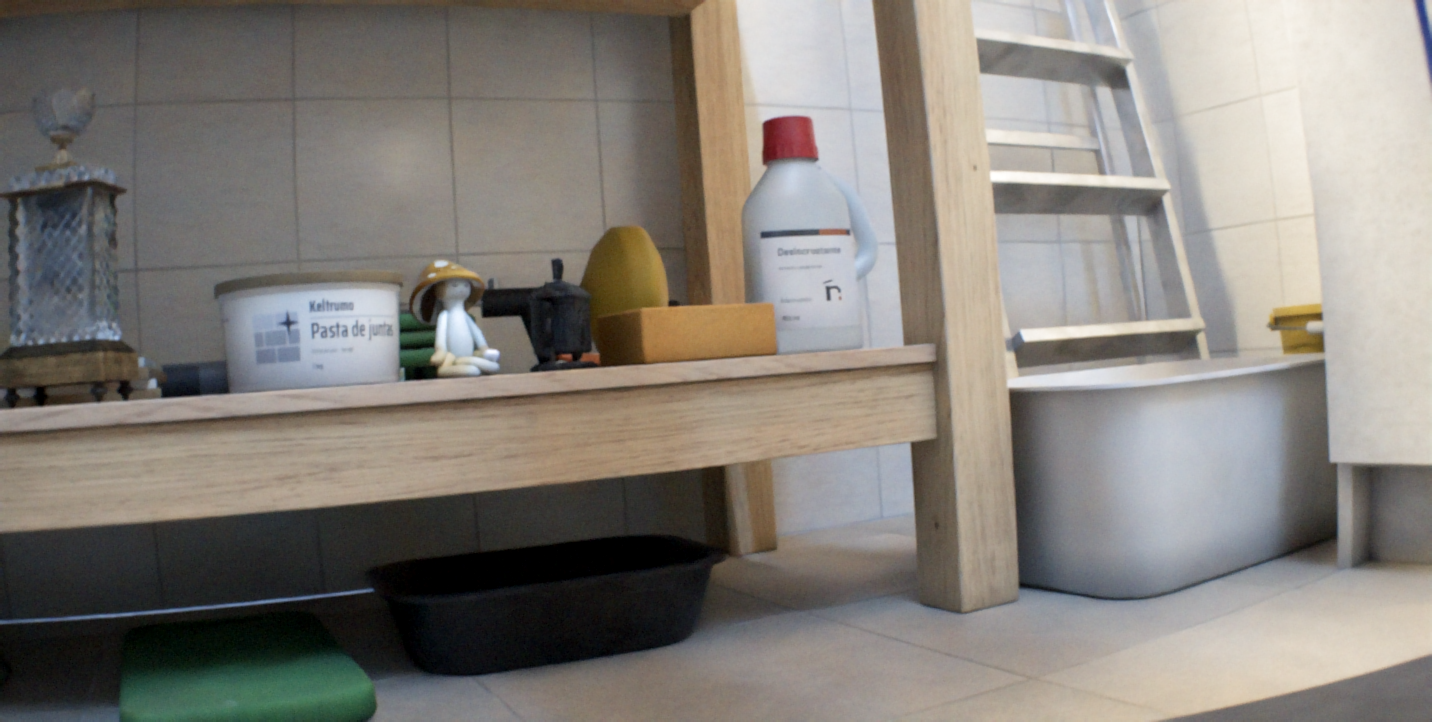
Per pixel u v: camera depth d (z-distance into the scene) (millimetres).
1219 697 677
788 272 1036
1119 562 983
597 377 886
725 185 1453
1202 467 994
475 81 1427
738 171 1462
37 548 1170
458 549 1395
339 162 1349
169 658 881
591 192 1489
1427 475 917
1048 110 1842
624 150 1512
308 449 797
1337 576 944
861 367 992
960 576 1013
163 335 1250
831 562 1343
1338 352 955
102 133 1221
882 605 1084
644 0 1377
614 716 789
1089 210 1640
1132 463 967
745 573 1317
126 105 1236
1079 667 798
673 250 1536
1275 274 1654
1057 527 1044
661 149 1535
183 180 1265
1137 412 960
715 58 1455
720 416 939
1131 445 965
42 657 979
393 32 1382
